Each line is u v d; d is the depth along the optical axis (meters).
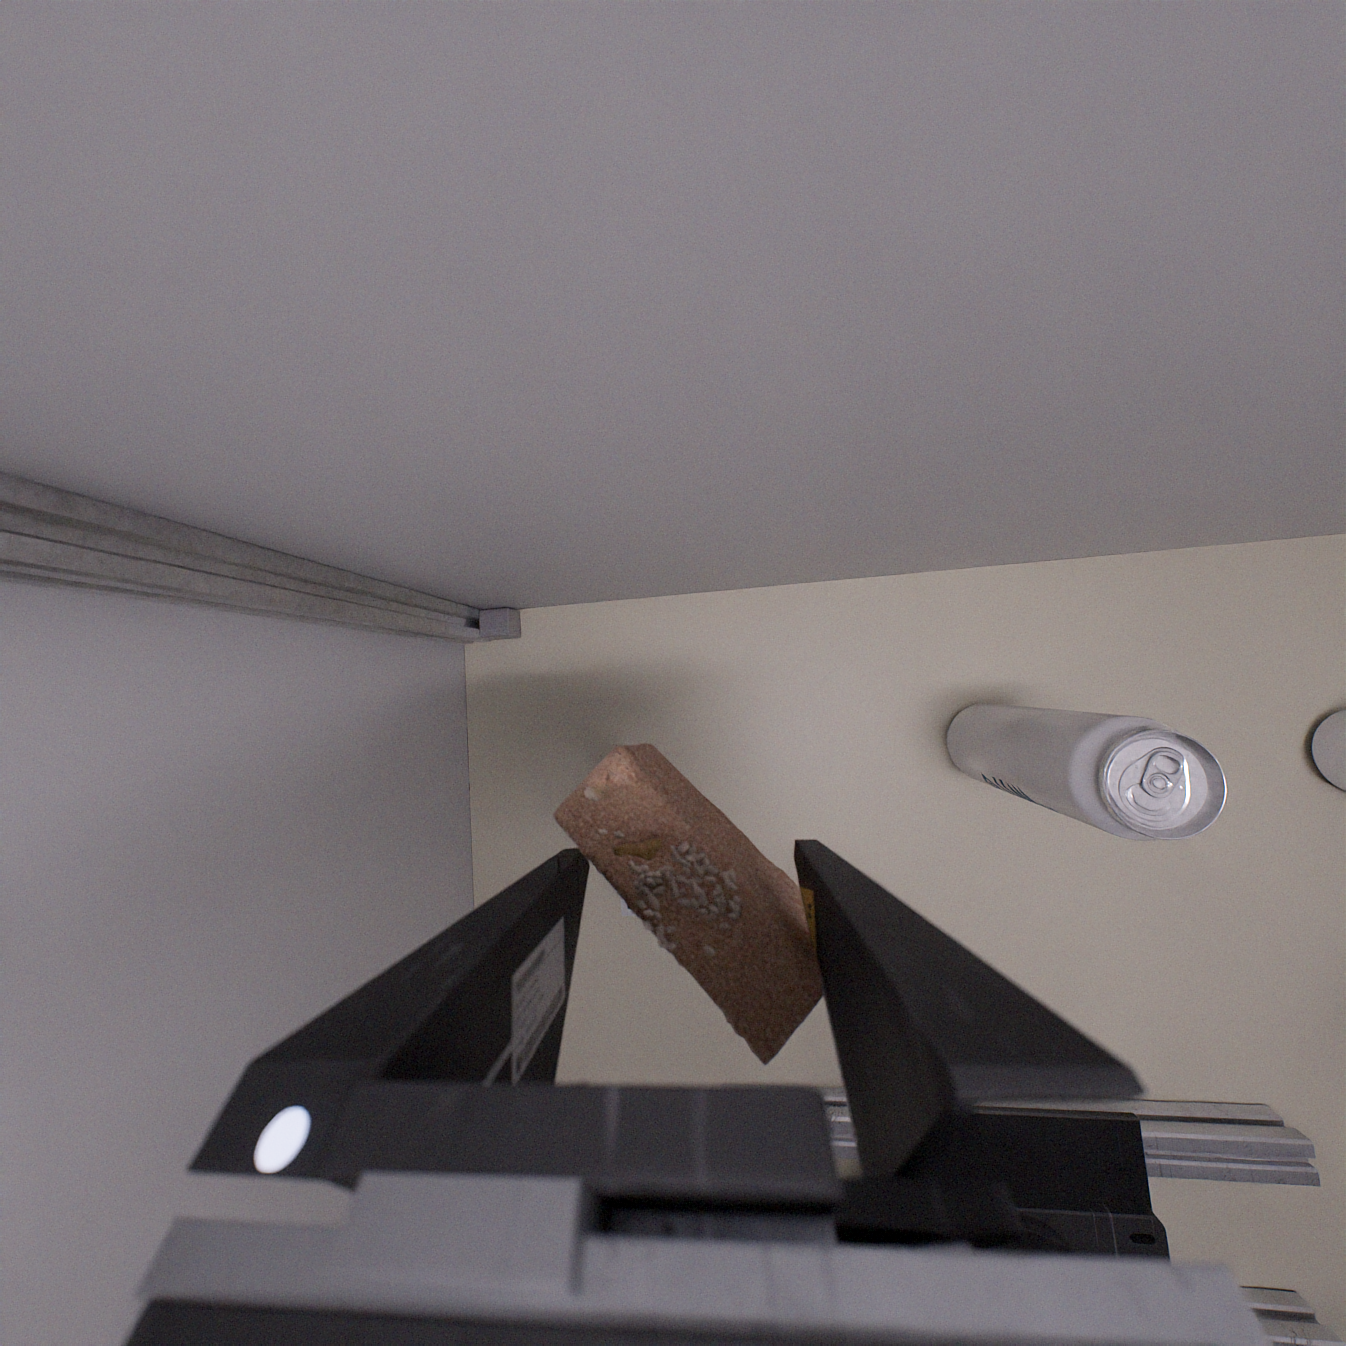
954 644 0.413
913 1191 0.058
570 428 0.150
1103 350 0.129
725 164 0.076
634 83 0.065
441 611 0.389
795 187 0.080
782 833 0.421
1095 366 0.136
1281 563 0.384
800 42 0.062
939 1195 0.058
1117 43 0.064
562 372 0.123
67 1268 0.172
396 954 0.348
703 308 0.105
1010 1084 0.051
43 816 0.175
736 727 0.433
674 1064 0.420
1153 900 0.380
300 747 0.283
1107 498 0.253
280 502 0.189
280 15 0.056
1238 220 0.092
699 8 0.058
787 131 0.072
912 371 0.132
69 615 0.187
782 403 0.144
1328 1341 0.323
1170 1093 0.369
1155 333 0.123
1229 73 0.068
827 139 0.073
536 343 0.112
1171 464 0.212
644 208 0.082
